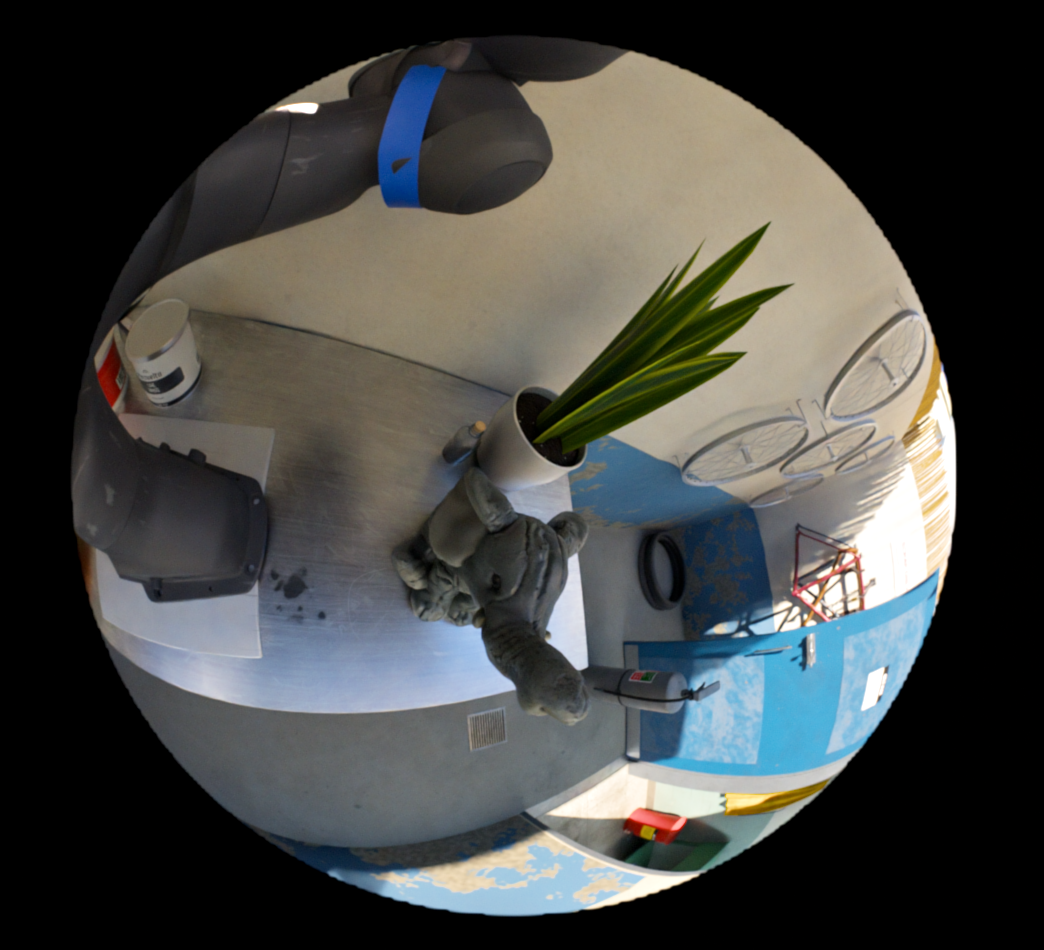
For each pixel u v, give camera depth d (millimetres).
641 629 1824
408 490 398
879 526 943
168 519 134
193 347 210
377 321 401
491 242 303
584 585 1667
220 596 197
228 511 201
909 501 711
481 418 528
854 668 485
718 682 903
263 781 392
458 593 345
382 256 300
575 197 246
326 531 313
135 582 113
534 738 1100
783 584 1538
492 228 285
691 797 969
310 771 548
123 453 80
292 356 352
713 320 243
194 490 167
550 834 656
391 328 419
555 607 465
